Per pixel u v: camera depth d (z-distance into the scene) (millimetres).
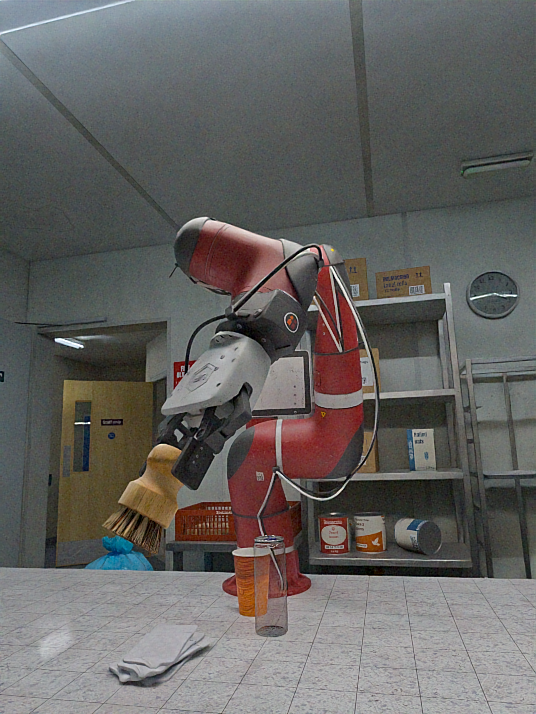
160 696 656
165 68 1865
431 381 2868
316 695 645
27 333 3448
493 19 1695
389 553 2433
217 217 3064
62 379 7125
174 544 2452
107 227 3151
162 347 5873
